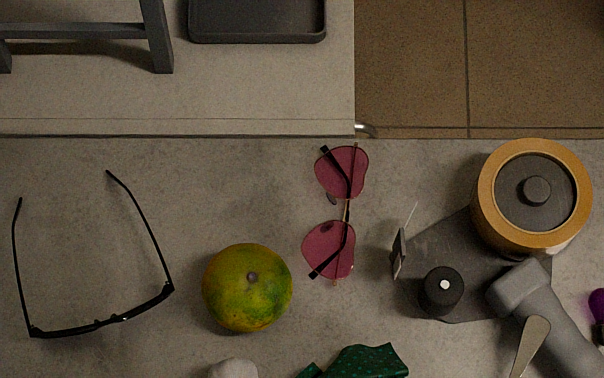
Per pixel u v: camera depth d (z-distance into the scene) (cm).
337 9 169.1
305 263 142.0
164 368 138.5
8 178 145.1
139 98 165.5
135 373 138.4
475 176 144.9
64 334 136.8
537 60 248.5
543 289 136.0
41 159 145.8
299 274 141.6
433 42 249.7
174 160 145.6
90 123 164.5
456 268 140.8
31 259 142.2
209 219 143.5
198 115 164.7
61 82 166.2
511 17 251.3
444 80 247.3
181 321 140.1
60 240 142.9
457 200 144.0
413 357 138.8
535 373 138.2
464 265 140.9
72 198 144.3
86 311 140.5
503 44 249.5
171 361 138.8
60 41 167.9
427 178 144.8
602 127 244.5
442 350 139.0
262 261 135.7
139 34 157.9
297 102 165.2
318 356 138.8
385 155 145.7
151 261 142.1
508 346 139.1
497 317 139.6
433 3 252.2
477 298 140.0
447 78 247.5
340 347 139.1
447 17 251.3
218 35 165.4
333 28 168.3
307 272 141.6
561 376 138.1
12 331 139.8
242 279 134.6
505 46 249.4
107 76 166.4
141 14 169.0
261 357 138.8
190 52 167.4
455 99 246.1
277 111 164.8
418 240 141.3
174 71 166.6
